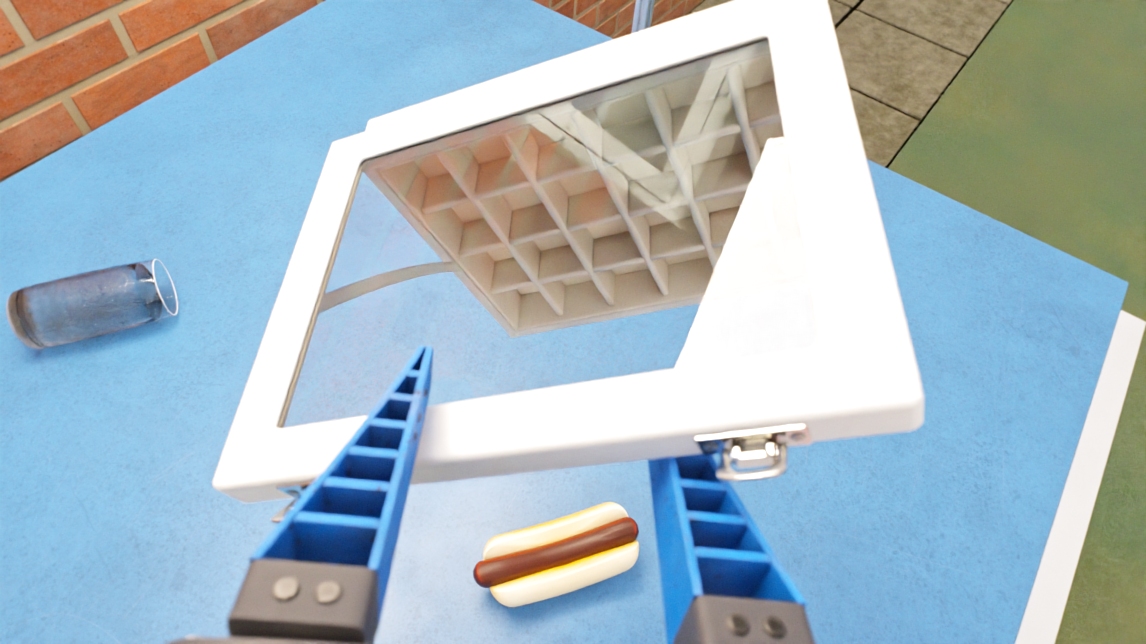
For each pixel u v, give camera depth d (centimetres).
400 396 17.9
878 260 16.8
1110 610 143.5
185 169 89.7
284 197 88.0
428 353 19.5
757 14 23.5
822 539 67.6
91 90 102.6
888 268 16.6
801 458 72.3
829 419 15.4
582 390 18.1
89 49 99.4
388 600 62.0
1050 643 63.8
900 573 66.2
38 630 58.9
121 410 70.5
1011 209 208.3
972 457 73.6
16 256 80.4
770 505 69.2
